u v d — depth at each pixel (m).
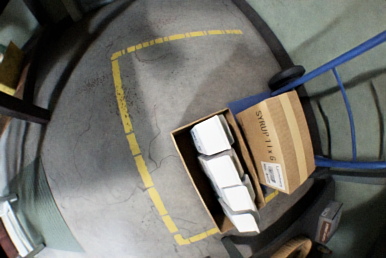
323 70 0.252
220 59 0.528
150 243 0.378
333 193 0.388
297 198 0.533
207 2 0.584
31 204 0.214
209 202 0.443
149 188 0.414
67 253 0.231
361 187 0.228
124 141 0.417
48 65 0.346
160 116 0.452
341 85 0.214
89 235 0.317
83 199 0.346
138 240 0.370
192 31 0.524
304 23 0.330
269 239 0.474
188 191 0.438
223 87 0.512
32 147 0.289
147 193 0.410
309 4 0.236
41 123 0.298
